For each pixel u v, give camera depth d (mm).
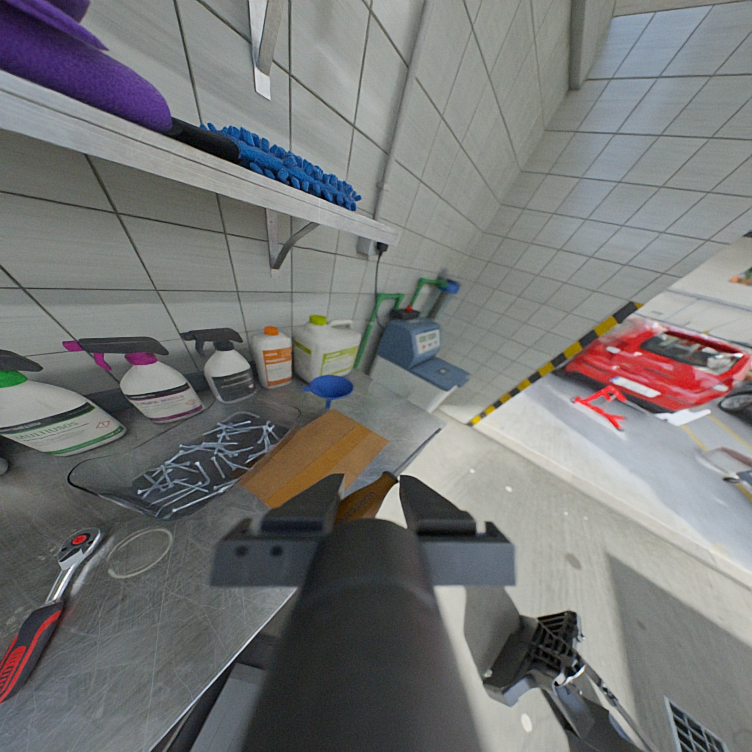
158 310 445
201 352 412
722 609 1156
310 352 584
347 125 438
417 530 115
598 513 1486
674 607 1104
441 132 590
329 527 131
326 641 52
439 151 628
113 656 229
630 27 701
